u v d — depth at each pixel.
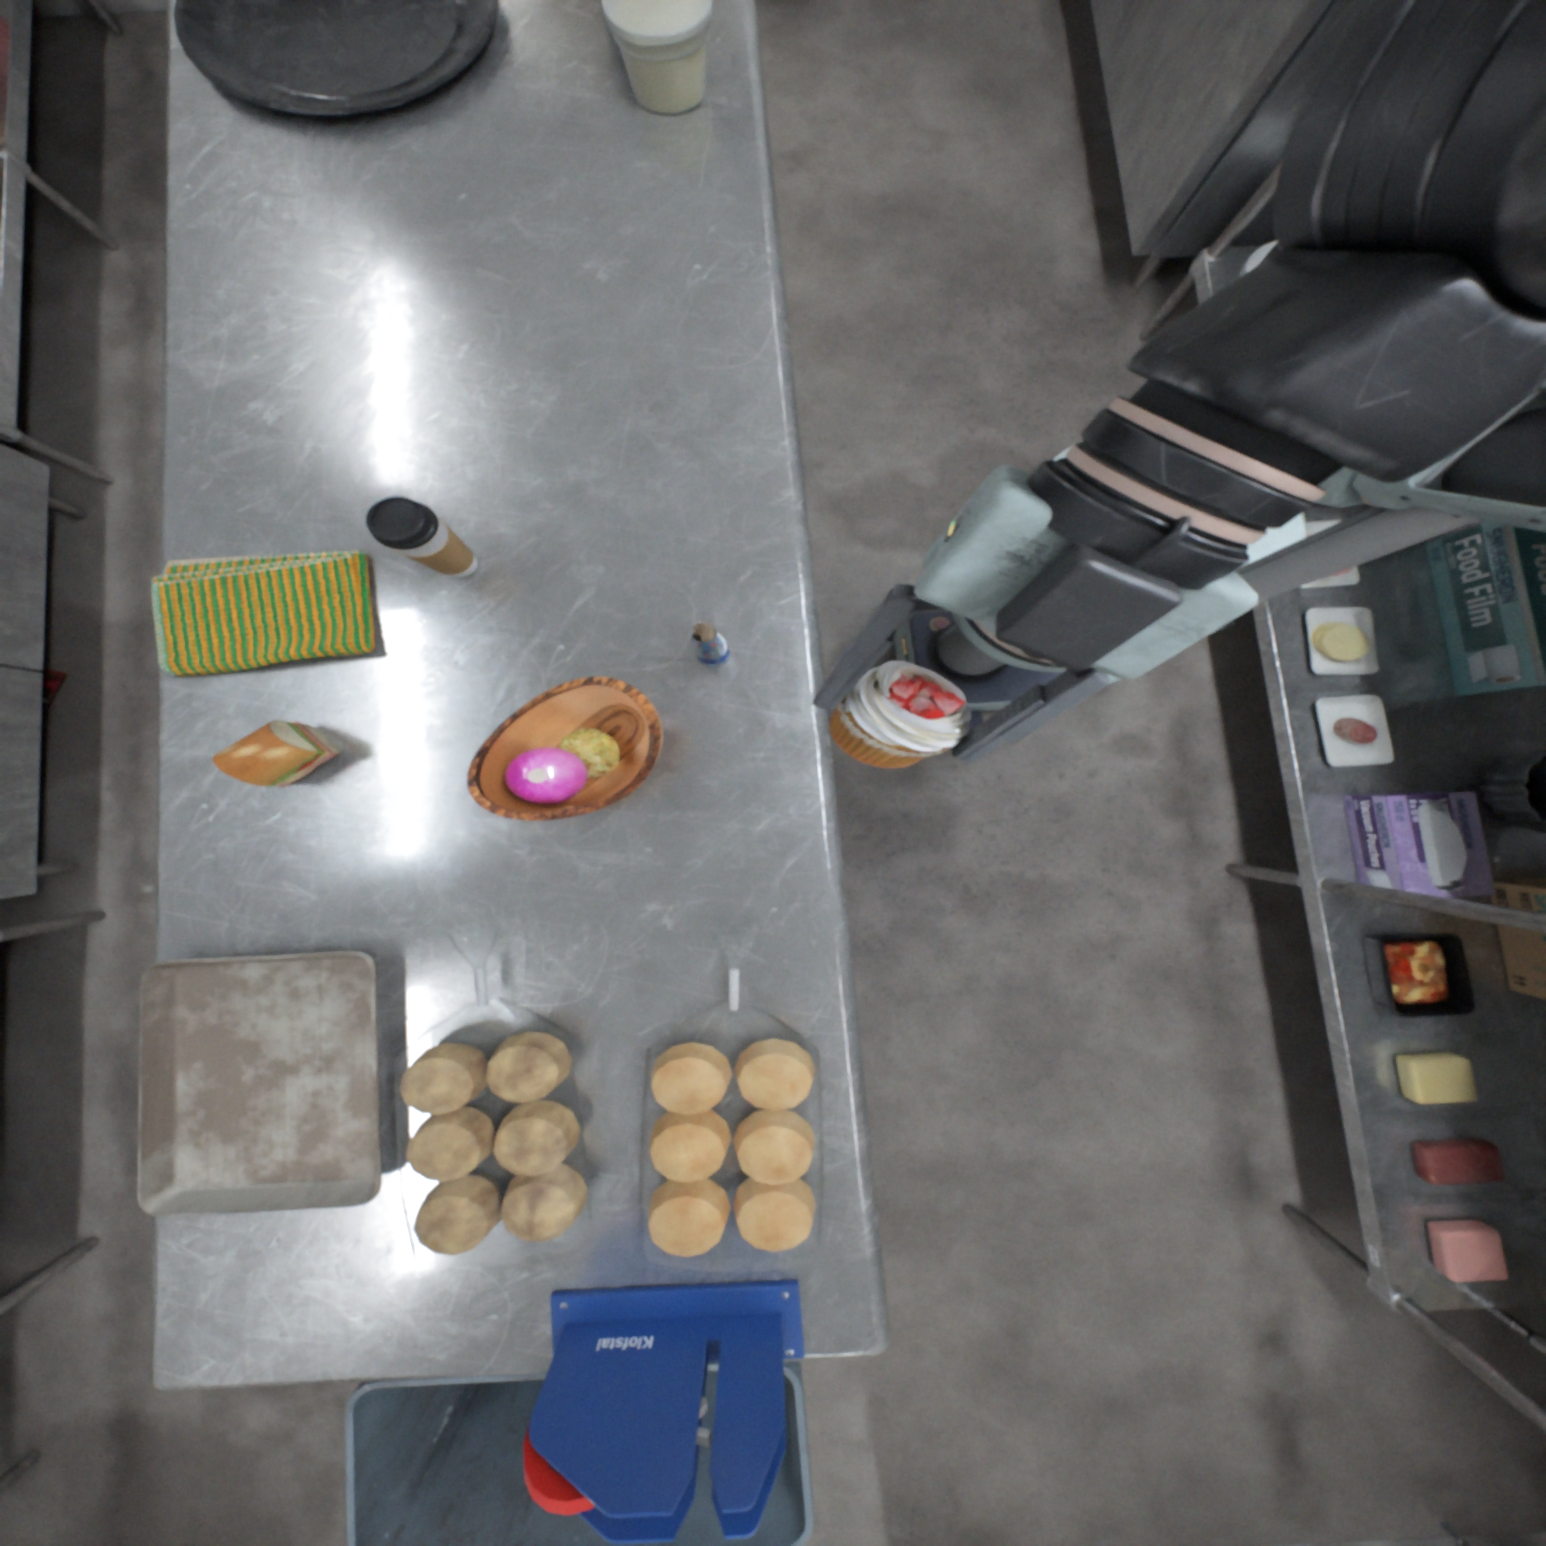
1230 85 1.124
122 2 1.674
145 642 1.514
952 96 1.655
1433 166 0.088
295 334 0.631
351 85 0.657
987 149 1.638
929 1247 1.363
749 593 0.601
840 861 0.583
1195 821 1.455
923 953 1.428
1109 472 0.134
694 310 0.632
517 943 0.568
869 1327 0.533
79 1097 1.406
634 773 0.555
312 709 0.591
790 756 0.584
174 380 0.627
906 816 1.460
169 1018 0.556
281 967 0.566
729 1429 0.434
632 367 0.626
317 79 0.658
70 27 1.693
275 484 0.615
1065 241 1.610
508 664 0.595
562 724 0.564
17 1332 1.356
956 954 1.427
